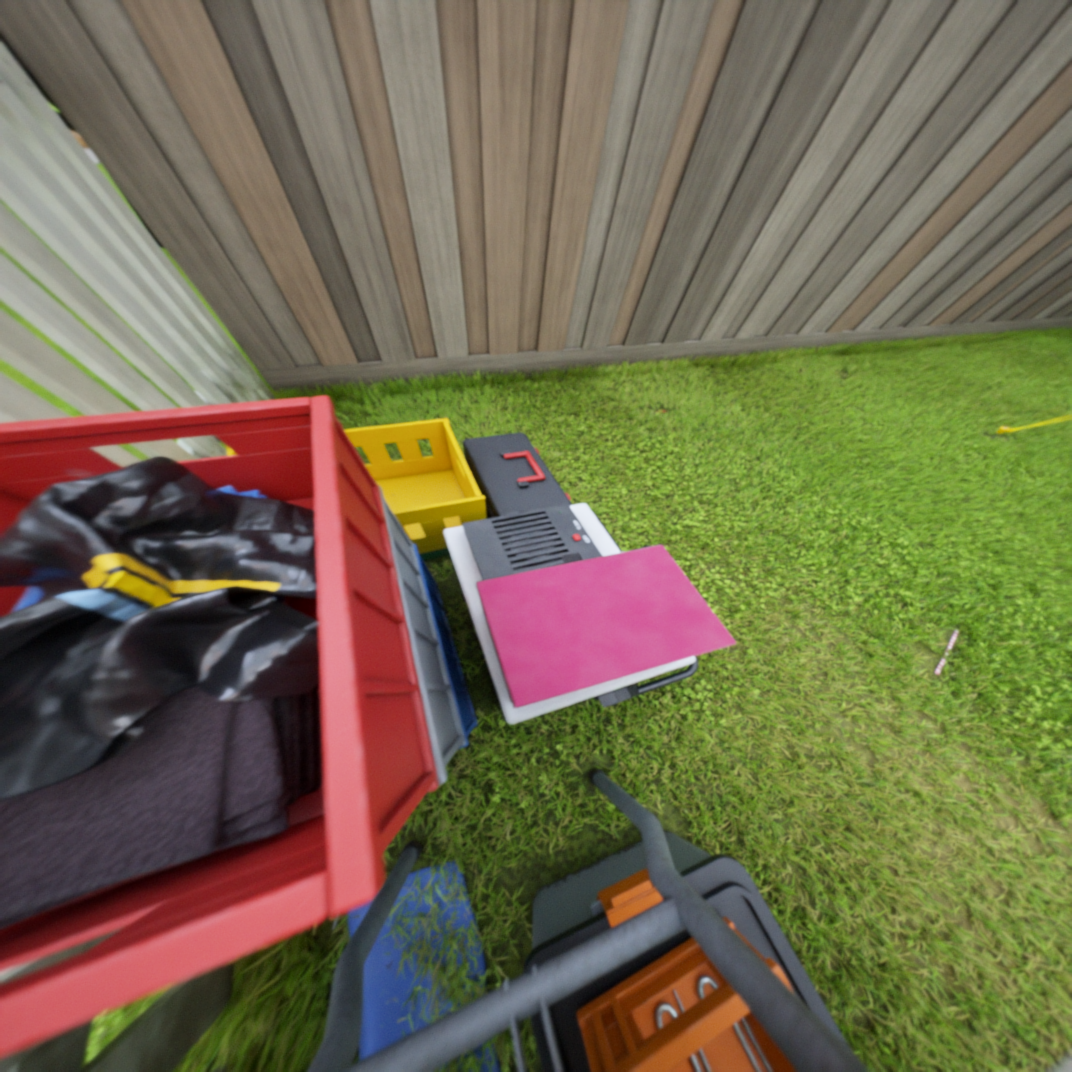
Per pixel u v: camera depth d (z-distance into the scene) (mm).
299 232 917
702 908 245
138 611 236
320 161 816
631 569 406
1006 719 717
